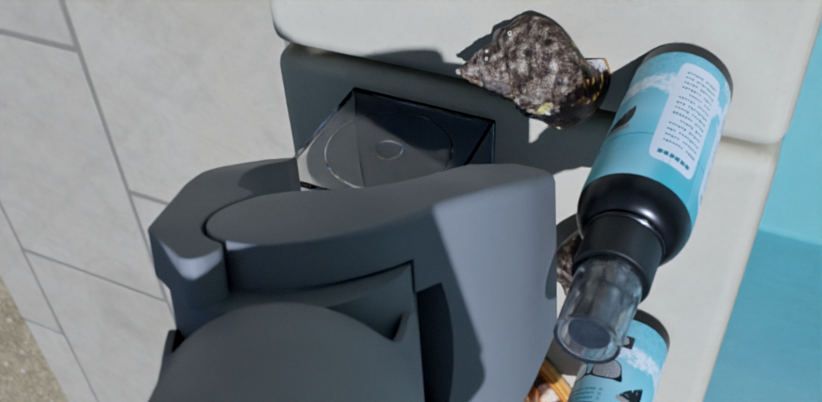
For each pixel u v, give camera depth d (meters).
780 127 0.343
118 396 2.189
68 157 1.563
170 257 0.204
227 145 1.342
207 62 1.240
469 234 0.231
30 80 1.460
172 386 0.168
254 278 0.206
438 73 0.401
